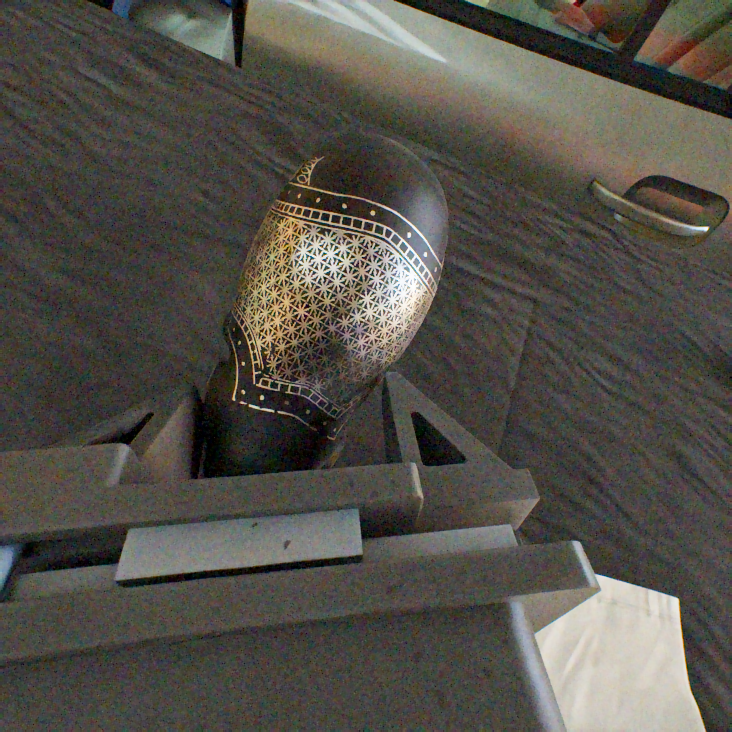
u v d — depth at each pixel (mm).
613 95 615
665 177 644
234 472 115
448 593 64
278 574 65
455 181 575
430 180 128
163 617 61
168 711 57
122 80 555
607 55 618
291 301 112
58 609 61
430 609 65
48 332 396
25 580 71
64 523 70
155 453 94
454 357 455
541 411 444
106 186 478
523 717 57
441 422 117
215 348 416
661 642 364
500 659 61
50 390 374
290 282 112
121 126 520
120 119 525
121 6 1192
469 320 479
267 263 116
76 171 480
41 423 361
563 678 341
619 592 376
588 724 330
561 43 612
